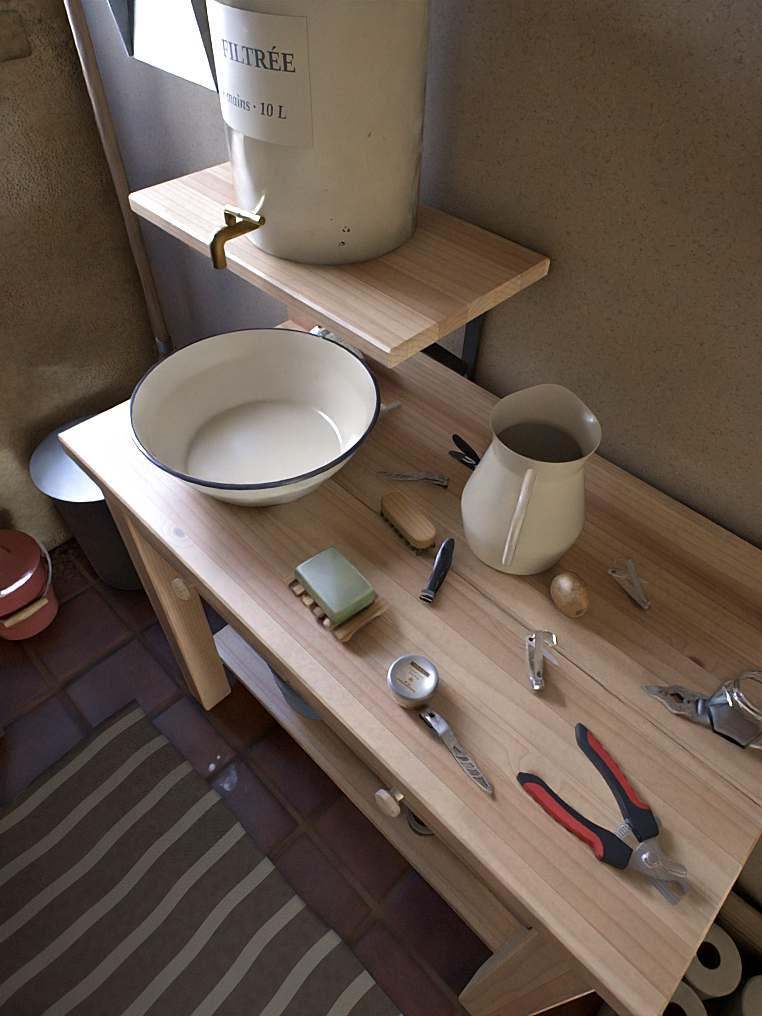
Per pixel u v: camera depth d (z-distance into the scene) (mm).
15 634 1578
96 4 1094
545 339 798
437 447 927
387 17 552
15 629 1561
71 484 1414
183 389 920
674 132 576
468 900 1114
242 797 1369
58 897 1235
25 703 1494
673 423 732
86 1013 1122
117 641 1606
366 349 627
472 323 859
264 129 610
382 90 591
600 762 623
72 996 1137
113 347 1616
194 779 1379
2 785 1373
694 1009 1065
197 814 1335
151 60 939
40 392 1539
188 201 800
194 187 827
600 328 735
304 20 537
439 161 769
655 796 616
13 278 1359
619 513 824
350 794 1224
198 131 1078
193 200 802
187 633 1260
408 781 620
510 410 728
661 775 629
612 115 605
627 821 591
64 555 1777
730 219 582
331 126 598
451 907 1121
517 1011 867
